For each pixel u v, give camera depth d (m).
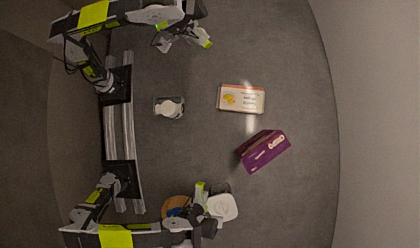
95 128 1.040
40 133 0.539
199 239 0.344
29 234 0.324
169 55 0.718
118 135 0.705
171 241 0.318
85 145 0.912
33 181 0.449
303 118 0.707
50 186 0.555
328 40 0.671
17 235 0.255
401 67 0.305
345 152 0.657
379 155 0.440
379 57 0.390
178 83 0.713
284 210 0.692
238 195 0.695
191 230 0.357
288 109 0.709
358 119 0.558
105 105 0.664
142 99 0.711
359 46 0.477
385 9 0.292
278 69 0.715
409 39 0.244
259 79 0.713
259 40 0.721
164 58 0.718
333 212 0.689
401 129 0.336
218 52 0.718
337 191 0.694
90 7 0.237
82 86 0.898
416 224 0.220
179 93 0.711
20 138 0.407
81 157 0.857
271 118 0.707
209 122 0.707
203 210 0.477
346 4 0.466
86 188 0.850
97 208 0.357
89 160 0.935
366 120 0.509
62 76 0.701
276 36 0.722
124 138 0.664
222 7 0.728
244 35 0.721
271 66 0.716
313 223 0.688
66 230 0.203
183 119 0.707
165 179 0.698
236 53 0.718
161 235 0.308
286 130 0.705
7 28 0.251
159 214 0.692
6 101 0.325
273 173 0.699
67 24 0.218
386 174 0.397
